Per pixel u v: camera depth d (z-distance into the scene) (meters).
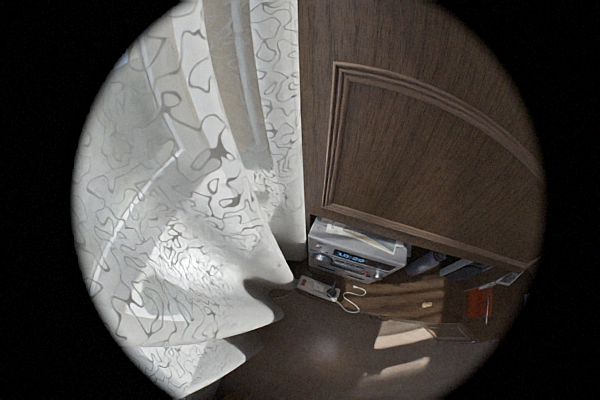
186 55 0.063
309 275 0.627
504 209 0.149
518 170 0.097
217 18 0.204
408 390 0.480
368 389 0.558
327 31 0.104
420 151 0.172
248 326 0.193
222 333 0.124
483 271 0.425
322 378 0.648
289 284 0.448
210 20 0.192
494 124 0.089
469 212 0.198
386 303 0.542
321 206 0.343
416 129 0.154
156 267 0.095
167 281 0.095
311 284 0.570
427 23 0.058
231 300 0.200
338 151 0.222
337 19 0.090
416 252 0.665
